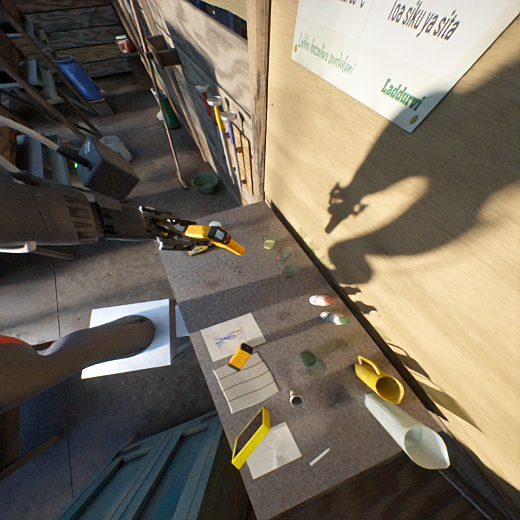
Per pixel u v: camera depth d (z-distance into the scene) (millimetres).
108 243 1624
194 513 507
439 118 189
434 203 234
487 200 189
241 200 1467
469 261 232
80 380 1174
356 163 307
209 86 717
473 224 209
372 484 658
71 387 1158
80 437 1051
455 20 149
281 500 414
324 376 517
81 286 1452
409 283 339
